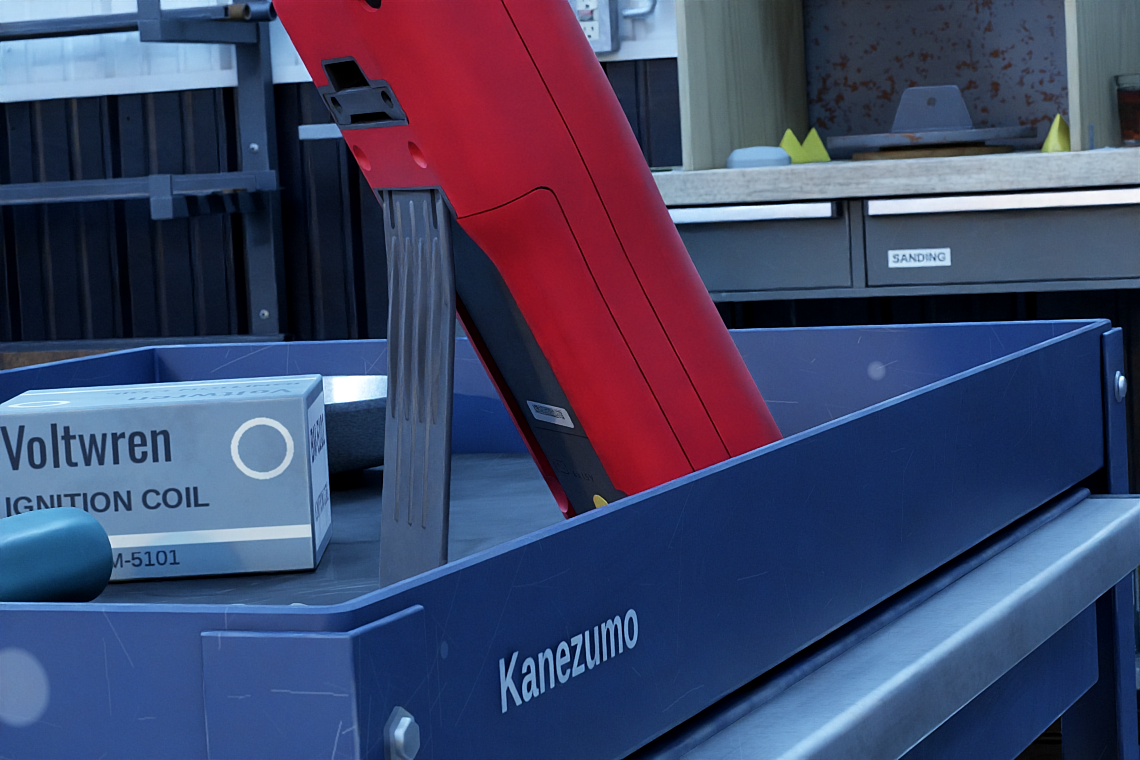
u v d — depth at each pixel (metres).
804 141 4.316
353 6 0.819
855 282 3.895
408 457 0.871
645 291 0.847
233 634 0.529
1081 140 3.772
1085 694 1.192
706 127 4.034
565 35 0.825
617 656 0.650
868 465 0.839
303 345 1.309
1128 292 4.340
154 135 4.950
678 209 3.953
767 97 4.291
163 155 4.948
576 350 0.846
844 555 0.815
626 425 0.852
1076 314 4.371
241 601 0.882
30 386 1.242
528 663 0.601
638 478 0.859
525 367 0.885
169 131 4.939
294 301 4.879
